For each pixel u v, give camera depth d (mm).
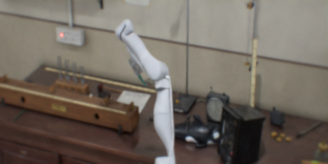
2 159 3943
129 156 3515
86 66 4422
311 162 3373
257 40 3838
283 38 3767
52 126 3771
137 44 3172
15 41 4607
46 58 4543
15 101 3973
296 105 3875
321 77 3751
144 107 3984
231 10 3842
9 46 4646
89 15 4271
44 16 4427
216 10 3882
